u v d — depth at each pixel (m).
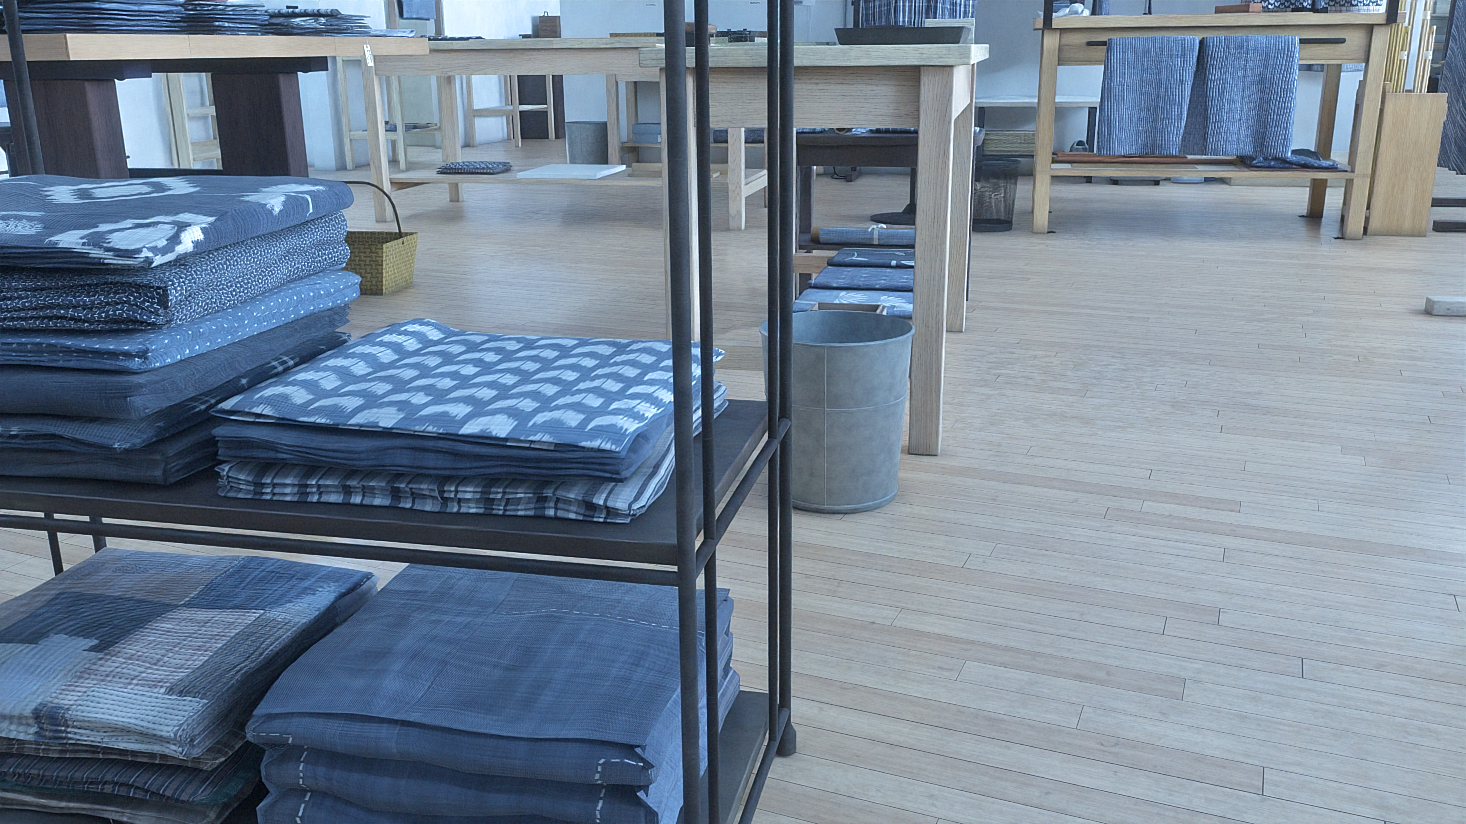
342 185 1.251
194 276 1.018
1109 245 4.781
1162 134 4.772
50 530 1.003
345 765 1.070
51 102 2.917
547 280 4.183
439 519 0.945
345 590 1.327
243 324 1.100
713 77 2.262
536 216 5.795
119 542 1.976
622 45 5.142
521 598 1.260
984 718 1.432
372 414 0.975
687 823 0.941
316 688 1.088
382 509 0.967
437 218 5.764
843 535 1.972
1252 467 2.267
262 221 1.103
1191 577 1.803
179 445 1.031
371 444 0.955
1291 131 4.667
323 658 1.131
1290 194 6.316
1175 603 1.720
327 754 1.077
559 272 4.331
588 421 0.948
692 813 0.938
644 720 1.025
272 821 1.096
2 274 1.009
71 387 0.997
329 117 8.032
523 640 1.158
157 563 1.389
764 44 2.198
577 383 1.055
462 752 1.020
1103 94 4.789
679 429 0.851
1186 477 2.219
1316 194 5.437
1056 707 1.454
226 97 3.693
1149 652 1.583
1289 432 2.468
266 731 1.065
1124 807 1.262
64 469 1.036
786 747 1.357
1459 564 1.838
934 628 1.654
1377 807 1.257
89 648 1.195
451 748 1.024
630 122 7.703
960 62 2.110
